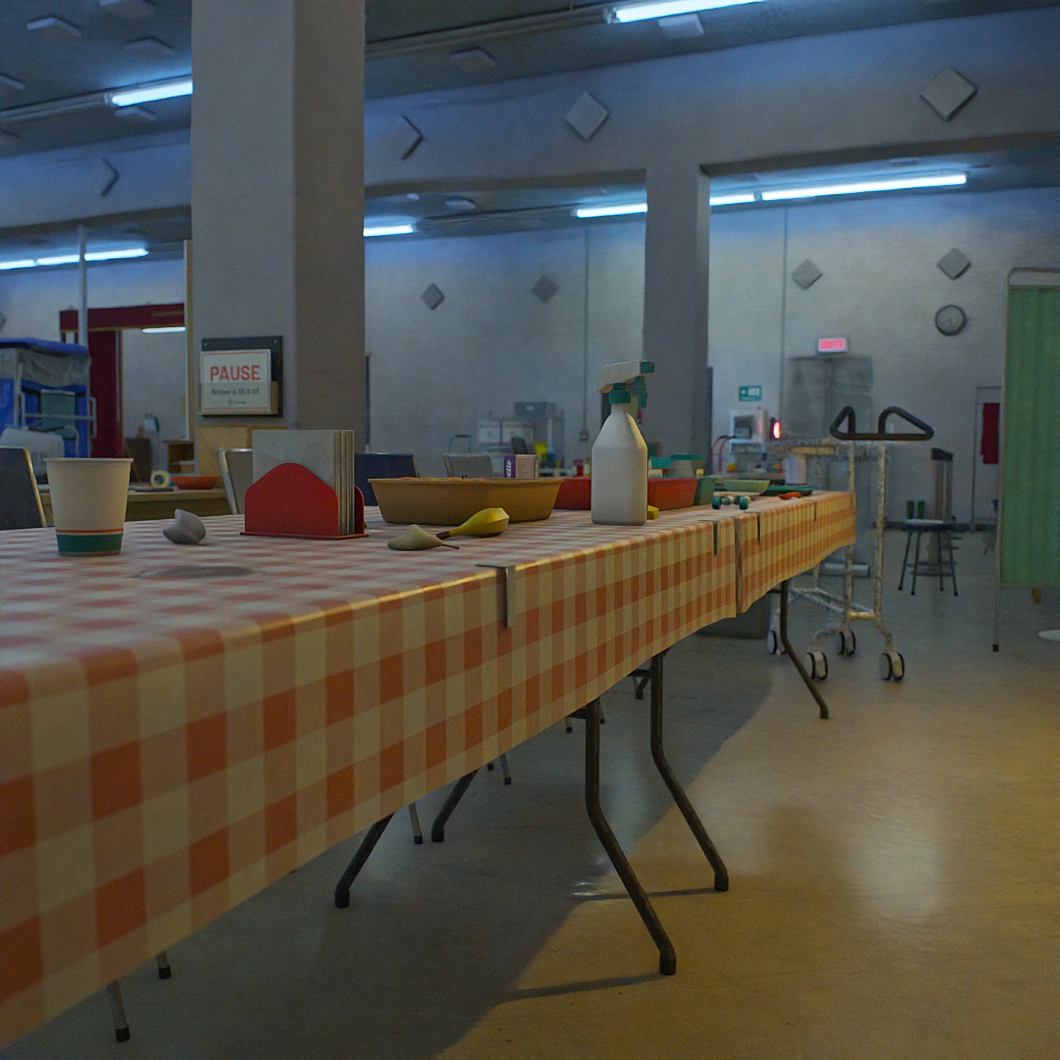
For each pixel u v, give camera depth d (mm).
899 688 3887
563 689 1052
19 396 8518
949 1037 1511
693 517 1767
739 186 12661
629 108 8757
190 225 15059
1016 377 4606
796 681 3988
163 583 780
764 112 8329
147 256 17410
